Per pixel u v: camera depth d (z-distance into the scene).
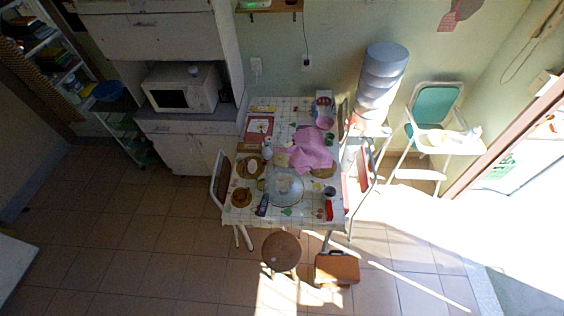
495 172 2.228
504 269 1.857
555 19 1.238
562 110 1.720
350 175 2.416
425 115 1.952
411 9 1.485
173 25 1.358
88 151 2.849
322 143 1.719
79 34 1.697
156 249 2.097
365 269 1.909
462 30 1.552
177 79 1.657
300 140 1.729
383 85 1.589
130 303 1.853
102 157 2.779
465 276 1.844
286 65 1.853
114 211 2.345
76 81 3.287
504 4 1.424
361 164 1.578
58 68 2.928
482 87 1.761
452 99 1.827
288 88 2.018
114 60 1.568
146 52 1.504
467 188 2.070
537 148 2.528
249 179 1.575
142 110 1.874
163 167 2.642
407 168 2.465
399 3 1.465
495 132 1.626
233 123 1.787
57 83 2.827
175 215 2.284
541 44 1.331
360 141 2.152
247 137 1.774
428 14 1.499
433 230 2.067
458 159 2.001
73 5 1.318
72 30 1.678
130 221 2.273
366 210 2.211
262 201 1.447
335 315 1.736
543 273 1.826
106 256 2.083
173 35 1.403
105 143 2.913
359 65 1.801
